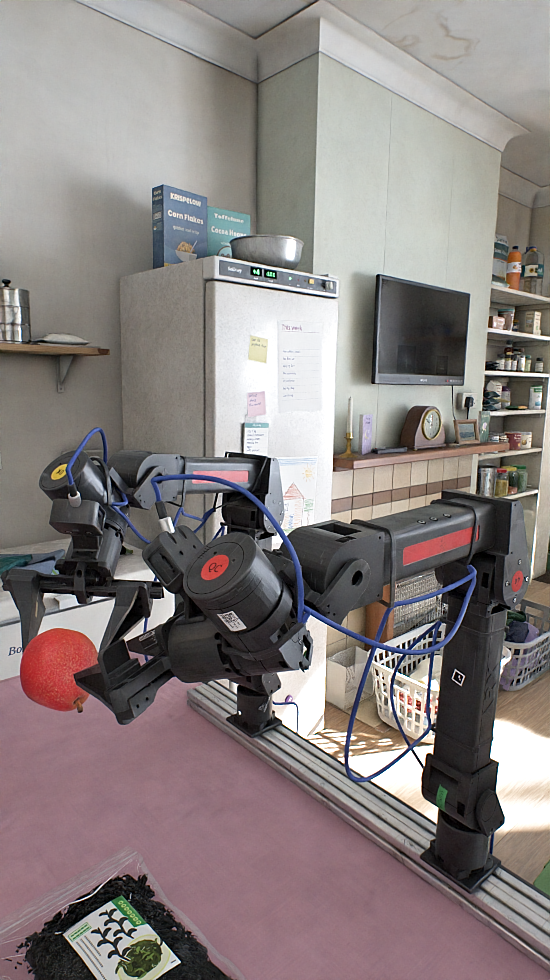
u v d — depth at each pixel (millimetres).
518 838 1892
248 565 419
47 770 946
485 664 657
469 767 671
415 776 2183
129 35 2108
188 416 1906
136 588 622
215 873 754
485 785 685
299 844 804
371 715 2569
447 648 683
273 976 625
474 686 659
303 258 2406
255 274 1840
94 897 656
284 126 2411
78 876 746
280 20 2225
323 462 2167
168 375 1967
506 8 2130
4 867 757
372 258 2602
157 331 1989
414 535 541
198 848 794
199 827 831
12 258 1949
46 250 2017
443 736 691
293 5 2135
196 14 2184
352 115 2405
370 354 2680
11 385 2000
